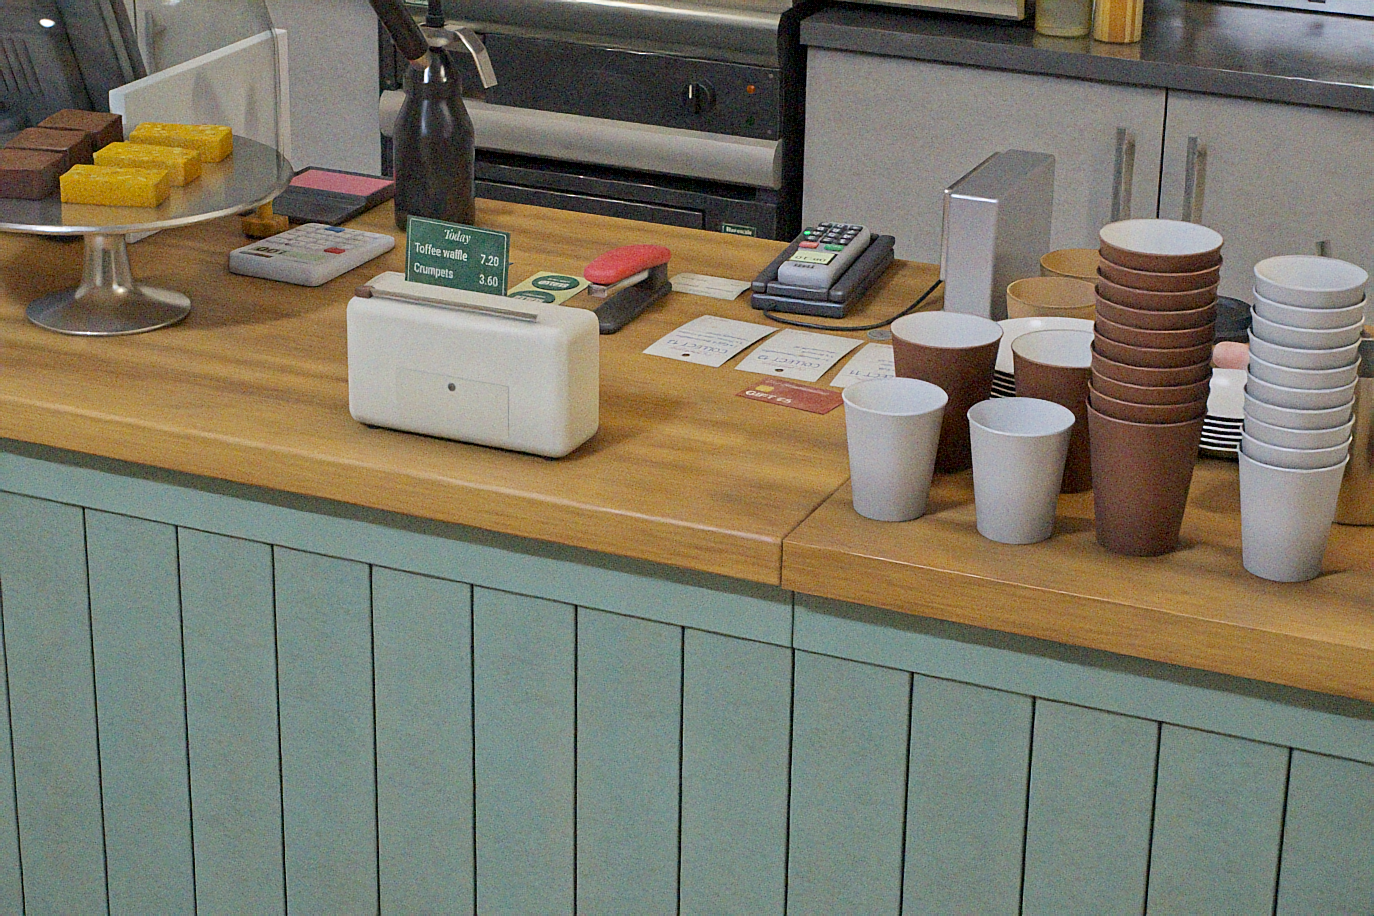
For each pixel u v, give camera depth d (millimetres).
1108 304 2132
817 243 2771
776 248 2900
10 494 2547
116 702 2576
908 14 3958
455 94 2885
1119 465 2169
